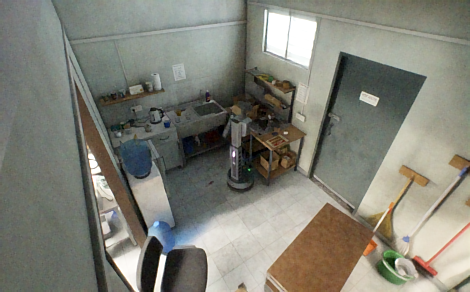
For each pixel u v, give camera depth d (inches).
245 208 131.93
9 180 11.48
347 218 106.91
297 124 142.52
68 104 37.90
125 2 110.69
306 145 141.95
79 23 105.28
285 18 125.79
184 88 151.11
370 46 90.87
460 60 70.16
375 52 90.04
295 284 84.47
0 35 8.46
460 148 77.39
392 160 98.77
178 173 154.01
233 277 102.51
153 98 142.88
